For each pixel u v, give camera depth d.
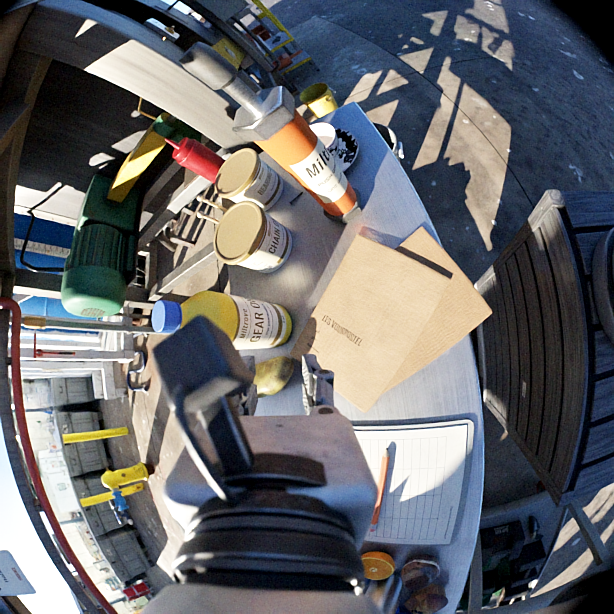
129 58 0.175
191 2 0.382
